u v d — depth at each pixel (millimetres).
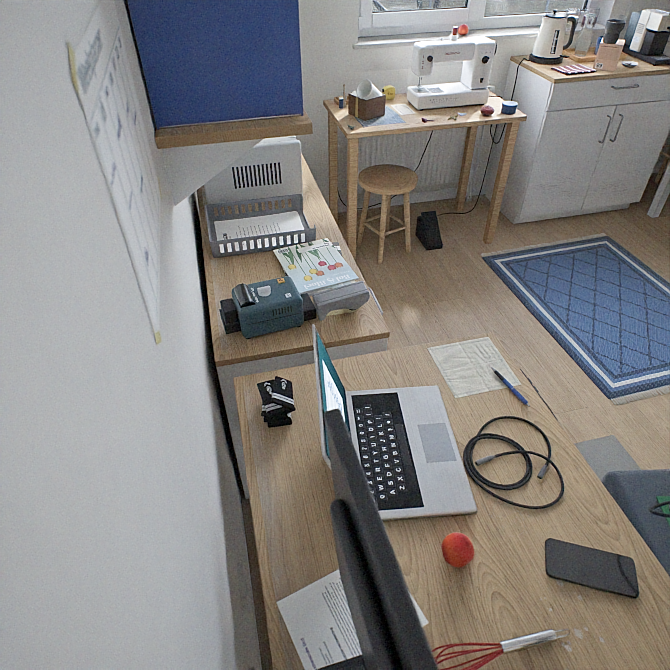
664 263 2911
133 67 826
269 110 1012
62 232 320
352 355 1428
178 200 1126
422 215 3015
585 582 892
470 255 2984
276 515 1000
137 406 445
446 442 1105
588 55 2934
